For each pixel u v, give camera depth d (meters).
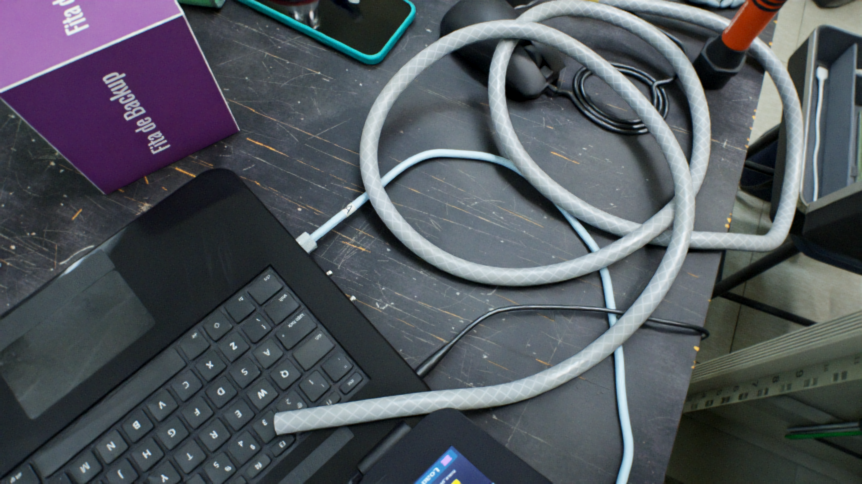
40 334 0.350
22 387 0.337
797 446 0.951
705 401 0.824
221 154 0.429
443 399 0.333
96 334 0.351
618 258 0.387
